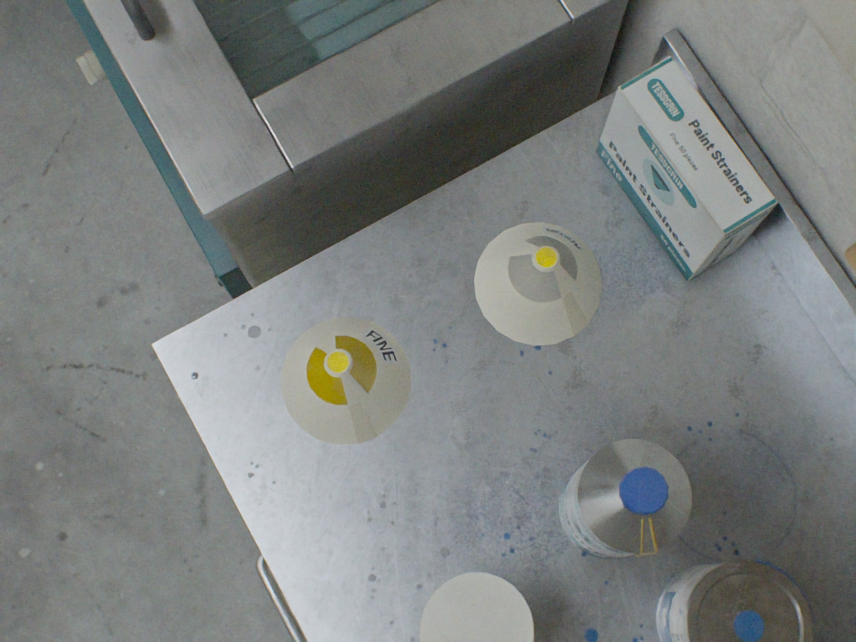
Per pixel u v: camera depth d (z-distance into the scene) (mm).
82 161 2106
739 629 908
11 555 1932
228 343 1097
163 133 1024
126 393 2000
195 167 1016
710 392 1084
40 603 1913
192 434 1982
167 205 2085
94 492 1958
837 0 822
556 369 1090
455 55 1042
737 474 1065
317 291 1110
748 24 959
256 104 1031
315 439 1074
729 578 918
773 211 1053
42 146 2114
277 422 1078
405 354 1094
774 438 1073
